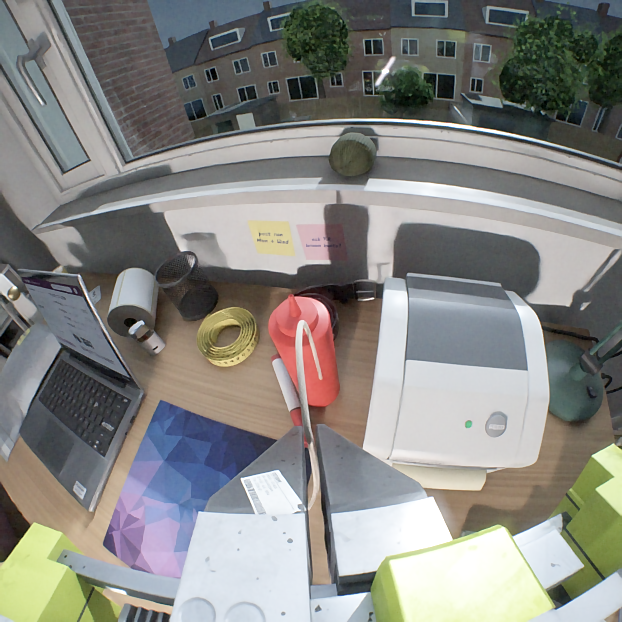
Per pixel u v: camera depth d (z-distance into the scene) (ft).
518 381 0.643
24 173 1.677
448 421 0.673
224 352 1.312
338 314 1.428
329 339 0.806
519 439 0.608
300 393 0.345
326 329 0.761
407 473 0.790
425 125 1.102
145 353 1.464
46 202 2.013
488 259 1.192
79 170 1.792
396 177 1.081
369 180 1.086
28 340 1.532
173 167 1.597
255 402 1.201
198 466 1.041
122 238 1.859
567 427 0.851
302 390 0.346
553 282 1.132
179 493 0.969
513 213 0.876
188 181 1.440
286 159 1.368
